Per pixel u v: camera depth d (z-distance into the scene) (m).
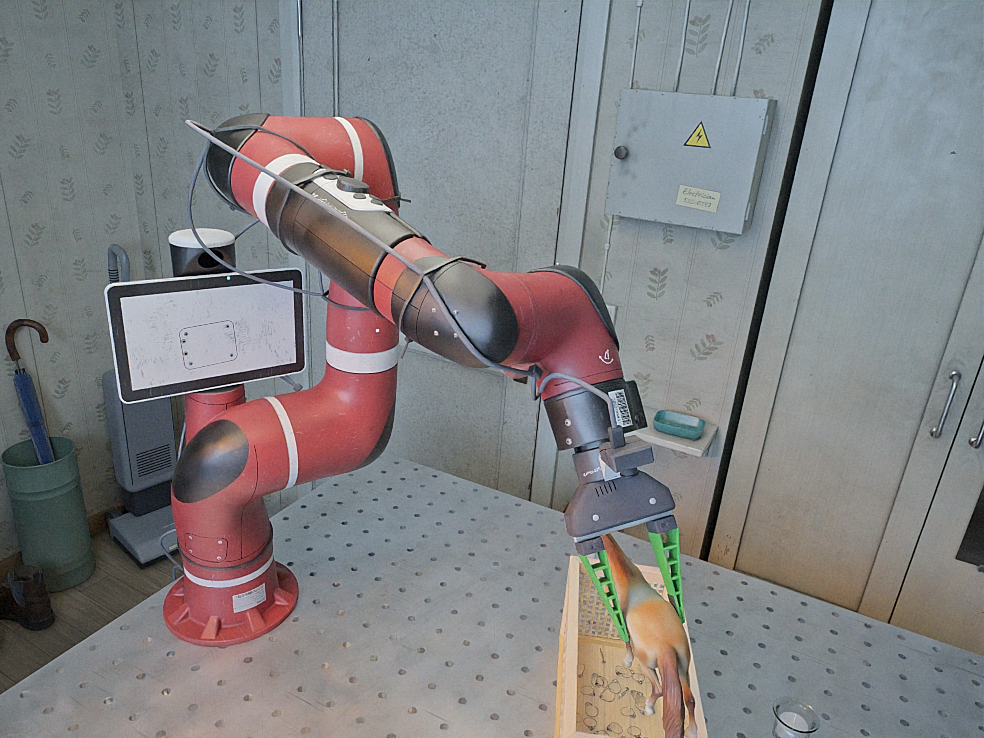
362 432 1.026
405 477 1.561
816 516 1.665
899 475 1.548
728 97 1.366
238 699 0.981
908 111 1.344
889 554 1.602
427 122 1.838
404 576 1.250
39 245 2.227
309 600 1.175
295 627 1.116
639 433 1.617
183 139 2.272
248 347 0.999
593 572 0.652
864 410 1.543
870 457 1.566
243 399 1.025
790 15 1.366
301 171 0.705
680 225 1.485
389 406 1.053
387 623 1.139
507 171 1.769
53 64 2.135
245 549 1.064
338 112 1.960
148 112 2.314
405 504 1.462
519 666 1.074
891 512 1.572
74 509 2.303
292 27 1.923
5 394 2.246
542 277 0.643
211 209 2.306
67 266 2.322
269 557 1.121
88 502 2.602
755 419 1.659
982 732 1.020
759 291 1.582
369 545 1.325
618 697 1.010
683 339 1.663
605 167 1.631
